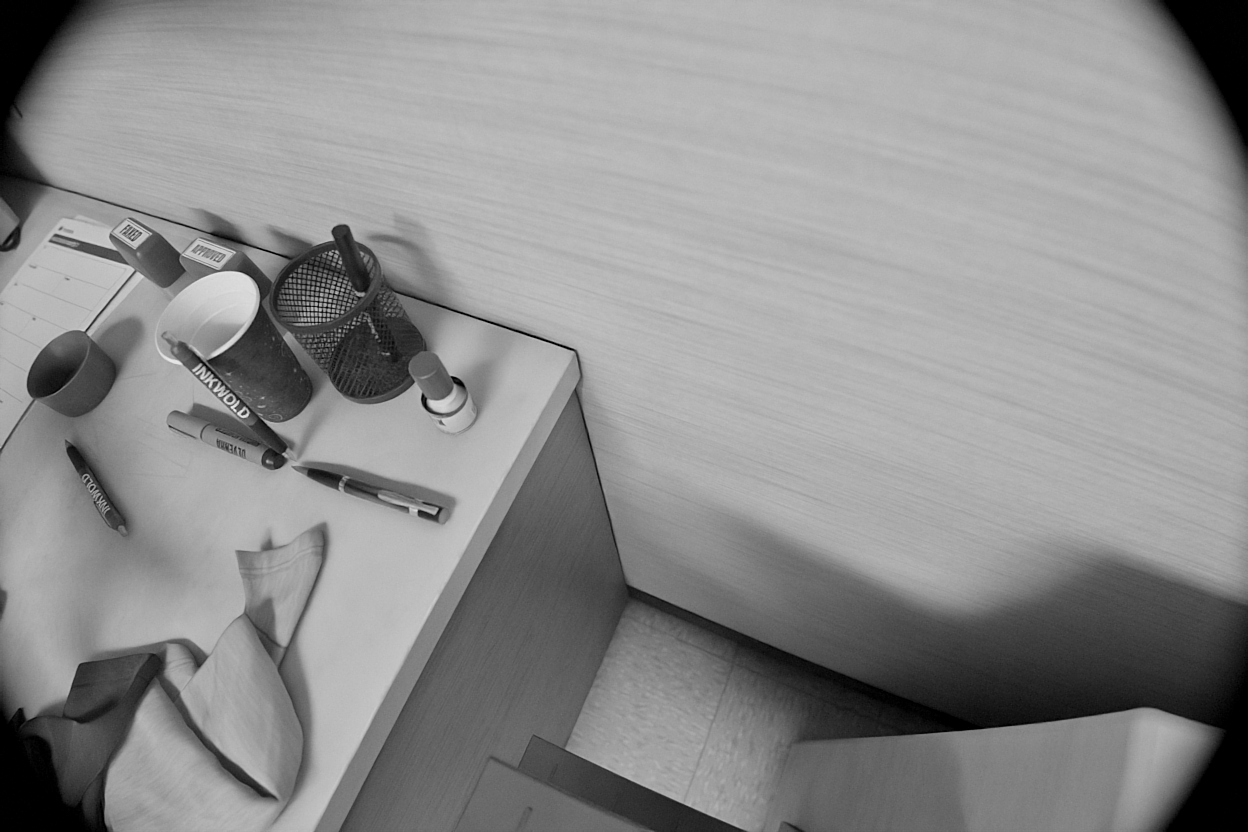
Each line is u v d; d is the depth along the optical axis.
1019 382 0.311
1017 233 0.242
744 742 1.119
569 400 0.533
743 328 0.375
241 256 0.448
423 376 0.390
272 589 0.395
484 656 0.541
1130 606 0.450
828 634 0.888
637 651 1.219
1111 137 0.191
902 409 0.375
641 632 1.236
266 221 0.526
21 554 0.425
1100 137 0.193
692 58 0.241
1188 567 0.372
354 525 0.420
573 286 0.414
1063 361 0.286
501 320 0.499
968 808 0.372
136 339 0.529
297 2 0.294
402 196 0.409
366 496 0.419
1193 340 0.238
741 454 0.519
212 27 0.333
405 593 0.393
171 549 0.420
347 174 0.413
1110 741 0.259
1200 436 0.278
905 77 0.210
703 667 1.194
